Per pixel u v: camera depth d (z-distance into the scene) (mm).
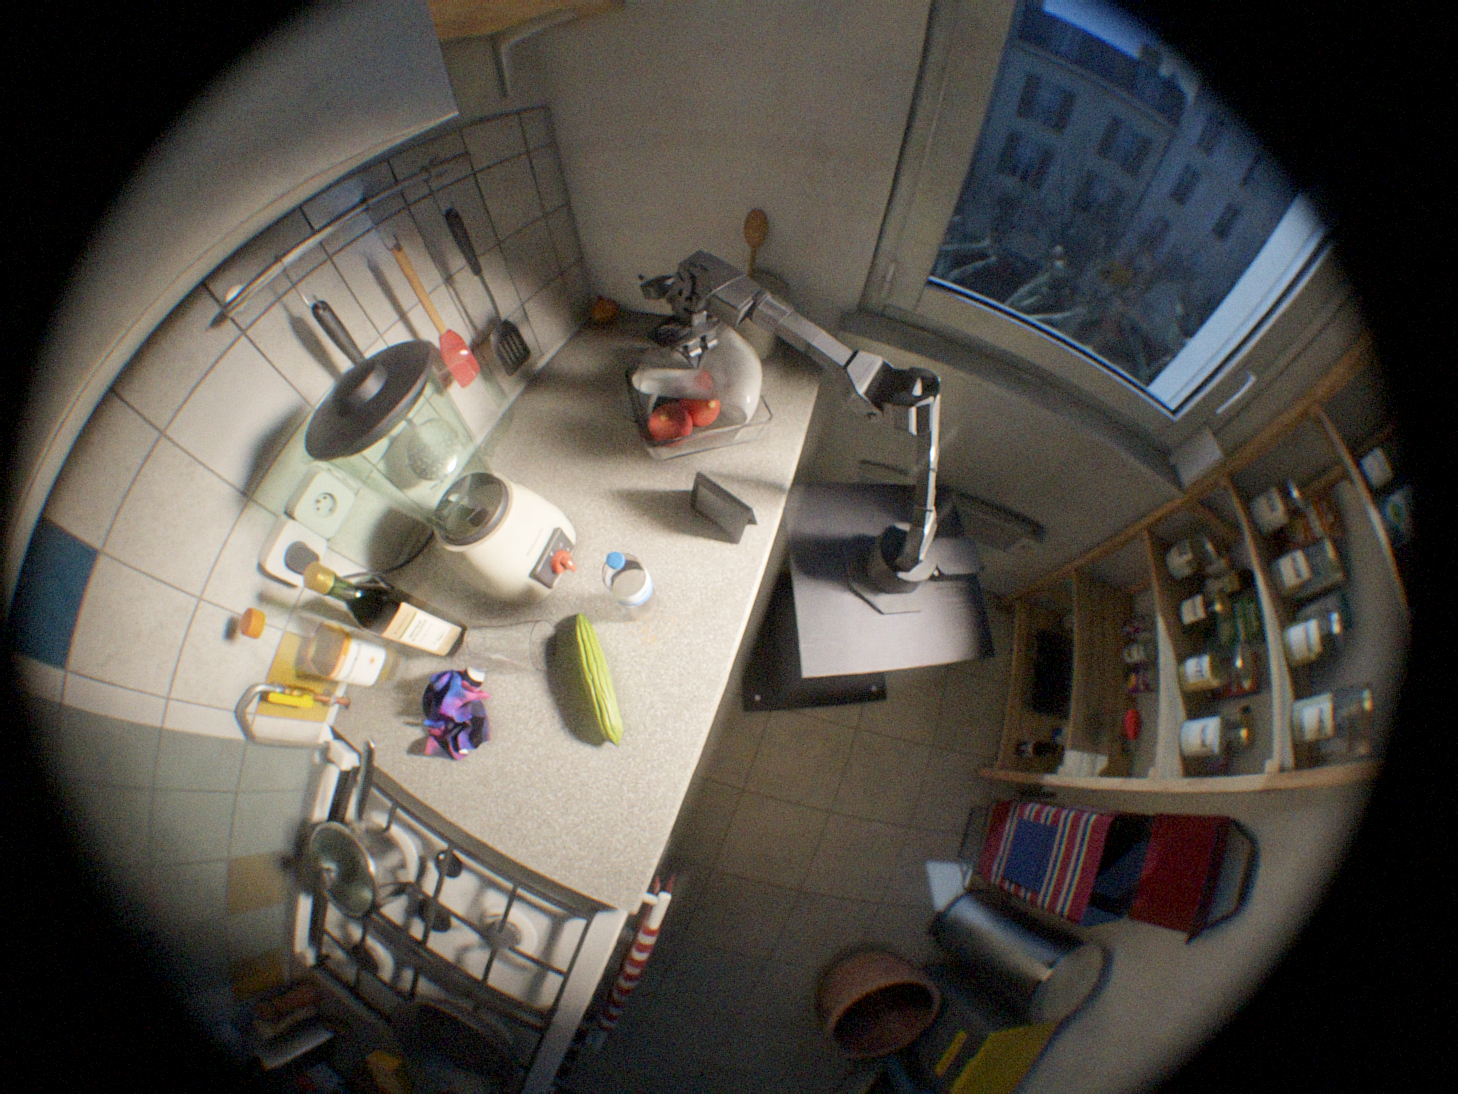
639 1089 592
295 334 262
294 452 326
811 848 1104
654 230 633
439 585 562
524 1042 268
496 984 322
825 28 187
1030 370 629
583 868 397
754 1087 602
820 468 1210
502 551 445
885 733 1264
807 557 760
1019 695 1174
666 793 443
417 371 244
